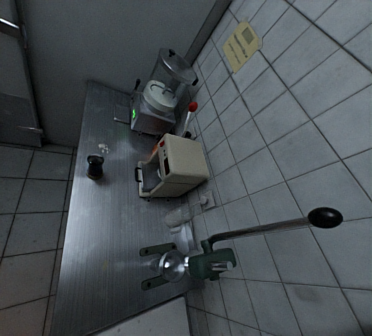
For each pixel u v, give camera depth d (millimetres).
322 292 418
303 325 443
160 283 705
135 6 784
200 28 918
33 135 1313
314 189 457
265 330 523
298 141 504
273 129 575
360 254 371
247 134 665
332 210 311
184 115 1113
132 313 617
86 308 554
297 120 513
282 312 489
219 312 683
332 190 424
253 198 611
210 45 951
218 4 834
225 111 786
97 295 586
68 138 1524
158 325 660
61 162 1516
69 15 771
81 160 784
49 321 1031
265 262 547
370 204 367
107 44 904
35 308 1024
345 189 404
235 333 610
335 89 442
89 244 644
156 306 710
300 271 463
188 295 864
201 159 782
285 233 506
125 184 853
